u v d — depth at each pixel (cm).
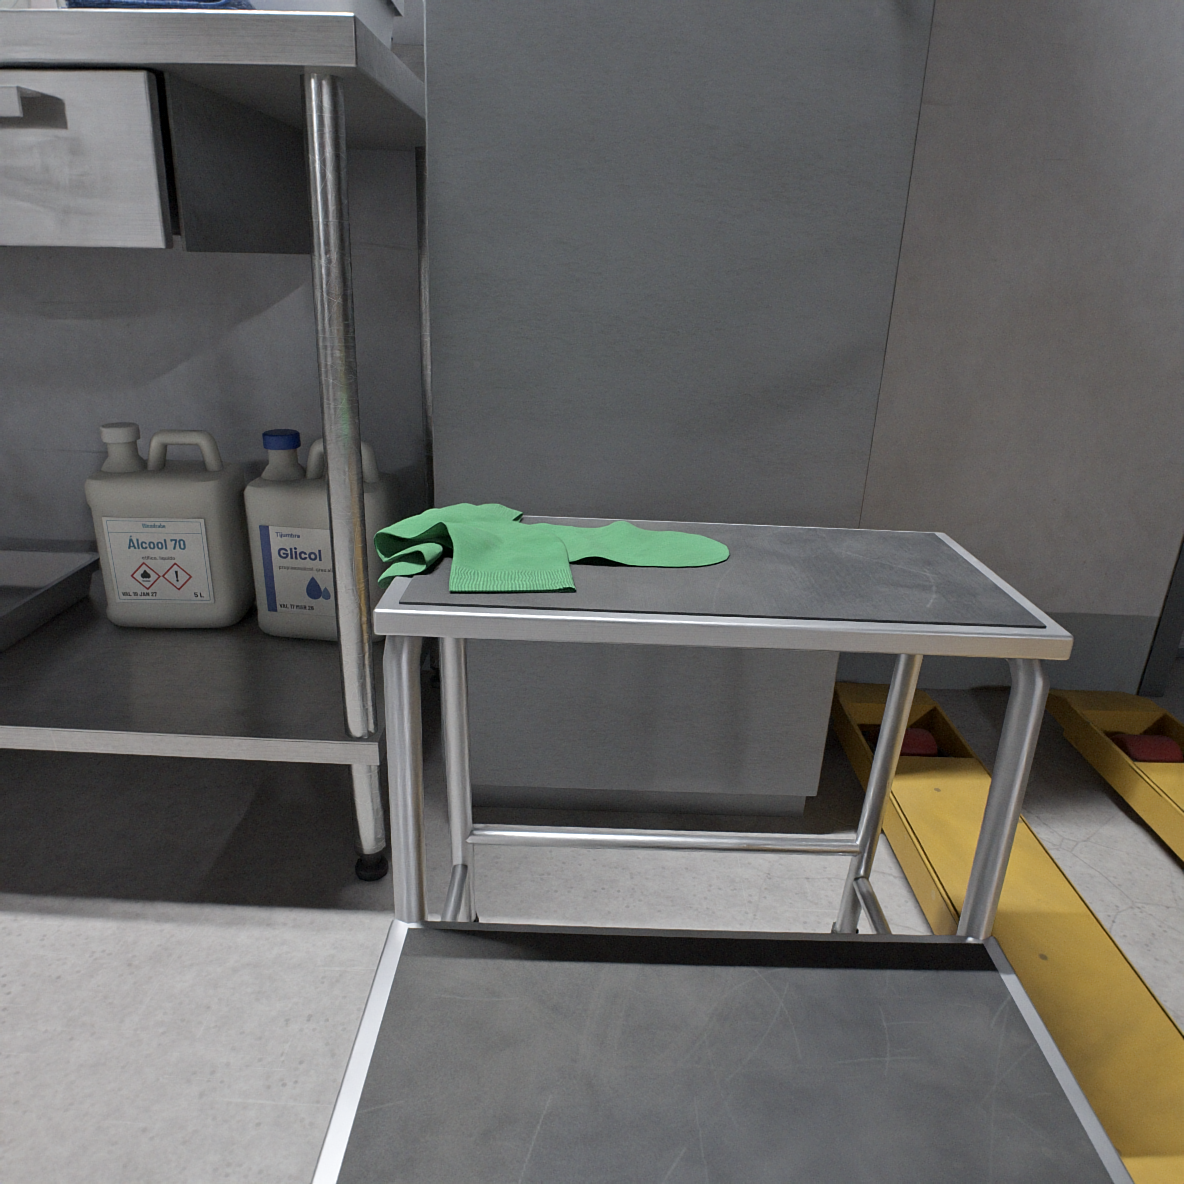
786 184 85.7
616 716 107.8
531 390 93.2
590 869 106.3
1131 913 101.8
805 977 59.1
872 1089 50.9
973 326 133.7
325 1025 82.7
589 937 62.0
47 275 130.9
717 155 84.8
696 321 90.6
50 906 95.5
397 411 138.7
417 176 120.5
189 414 138.9
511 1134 47.4
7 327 133.7
